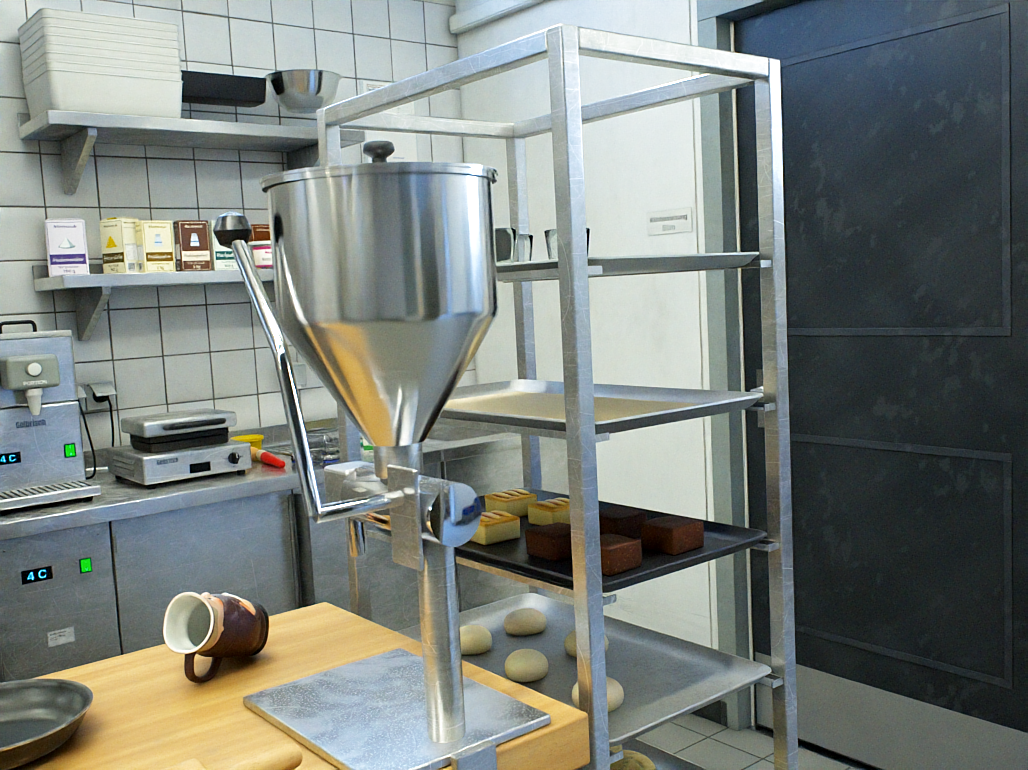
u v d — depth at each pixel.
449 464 3.119
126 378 3.096
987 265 2.404
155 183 3.127
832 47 2.660
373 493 1.063
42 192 2.924
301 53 3.417
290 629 1.453
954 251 2.463
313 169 0.933
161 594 2.569
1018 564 2.419
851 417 2.730
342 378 0.996
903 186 2.549
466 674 1.247
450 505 0.994
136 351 3.111
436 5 3.752
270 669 1.299
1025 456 2.380
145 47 2.813
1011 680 2.458
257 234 3.239
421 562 0.987
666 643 1.537
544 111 3.479
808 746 2.947
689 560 1.266
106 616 2.485
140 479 2.635
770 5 2.787
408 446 1.049
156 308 3.145
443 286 0.961
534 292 3.616
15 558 2.349
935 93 2.460
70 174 2.895
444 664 1.025
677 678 1.417
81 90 2.715
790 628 1.389
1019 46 2.298
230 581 2.684
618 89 3.200
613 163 3.249
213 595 1.299
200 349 3.239
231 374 3.308
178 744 1.090
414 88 1.306
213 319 3.262
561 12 3.365
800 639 2.934
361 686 1.195
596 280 3.364
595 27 3.250
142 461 2.613
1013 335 2.374
